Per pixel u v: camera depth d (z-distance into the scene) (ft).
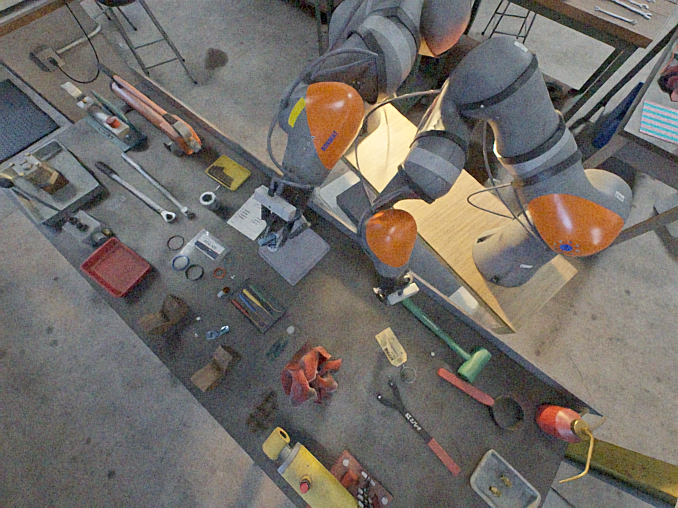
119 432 4.990
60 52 4.831
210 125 3.663
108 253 3.222
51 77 5.008
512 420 2.687
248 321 2.933
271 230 2.136
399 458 2.560
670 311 5.953
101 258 3.192
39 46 4.679
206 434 5.000
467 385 2.729
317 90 1.537
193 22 9.184
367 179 3.712
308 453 2.194
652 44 9.160
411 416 2.664
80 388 5.234
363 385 2.776
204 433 5.005
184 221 3.402
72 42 4.886
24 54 4.605
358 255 3.279
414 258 5.416
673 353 5.642
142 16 9.249
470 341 2.946
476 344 2.936
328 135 1.597
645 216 6.792
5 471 4.760
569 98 7.199
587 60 8.826
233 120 7.685
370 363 2.851
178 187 3.577
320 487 2.039
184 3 9.542
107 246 3.187
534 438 2.636
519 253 2.721
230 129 7.567
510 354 2.830
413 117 7.836
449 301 2.866
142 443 4.936
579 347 5.653
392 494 2.463
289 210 1.744
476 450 2.593
